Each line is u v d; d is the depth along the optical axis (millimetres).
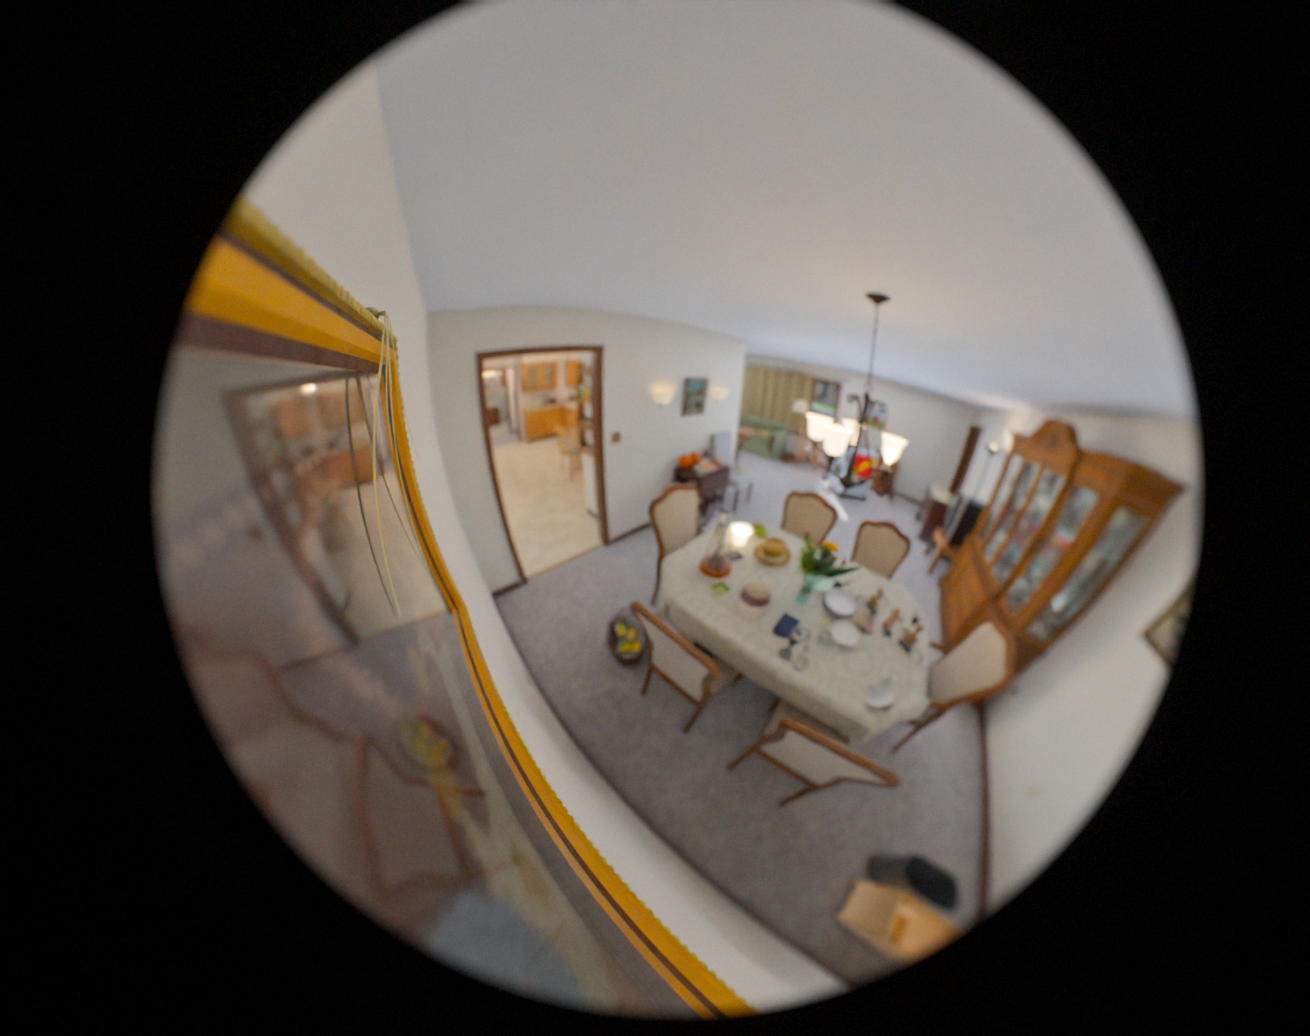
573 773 475
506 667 720
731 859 547
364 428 144
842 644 1071
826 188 312
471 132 142
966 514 2122
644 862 250
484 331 1367
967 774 559
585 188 385
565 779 365
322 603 56
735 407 4019
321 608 50
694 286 1297
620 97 148
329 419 84
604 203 463
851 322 1376
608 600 2300
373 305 201
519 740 232
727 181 365
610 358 2241
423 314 878
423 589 231
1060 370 452
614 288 1348
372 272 174
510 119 145
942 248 329
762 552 1749
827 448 1058
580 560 2754
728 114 179
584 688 1493
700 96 149
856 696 813
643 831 525
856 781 475
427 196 239
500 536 2016
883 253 484
